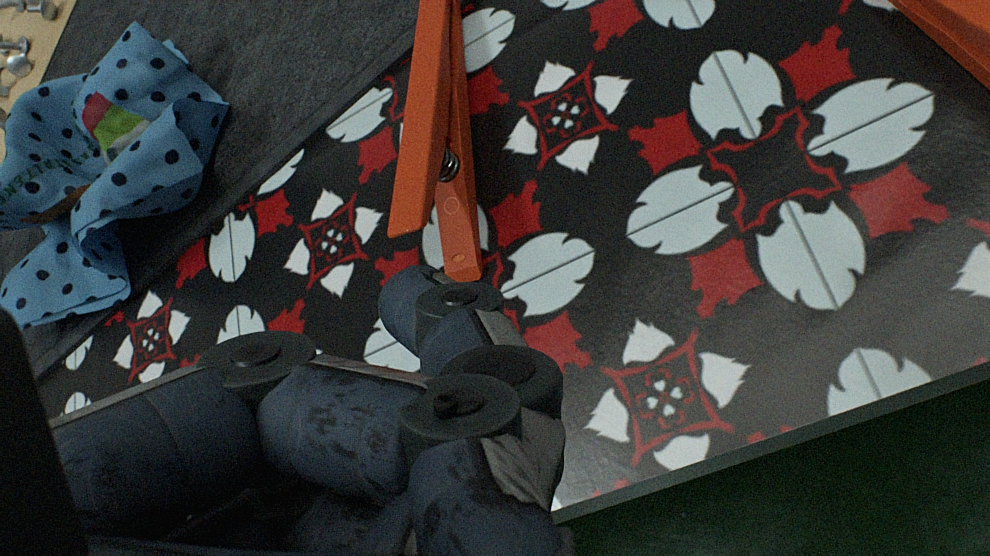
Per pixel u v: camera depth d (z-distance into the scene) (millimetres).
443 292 135
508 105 327
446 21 333
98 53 507
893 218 238
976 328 218
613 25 313
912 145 242
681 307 263
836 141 254
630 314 271
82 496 76
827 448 925
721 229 264
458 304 129
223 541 93
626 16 311
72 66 520
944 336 221
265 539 95
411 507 76
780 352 243
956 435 864
